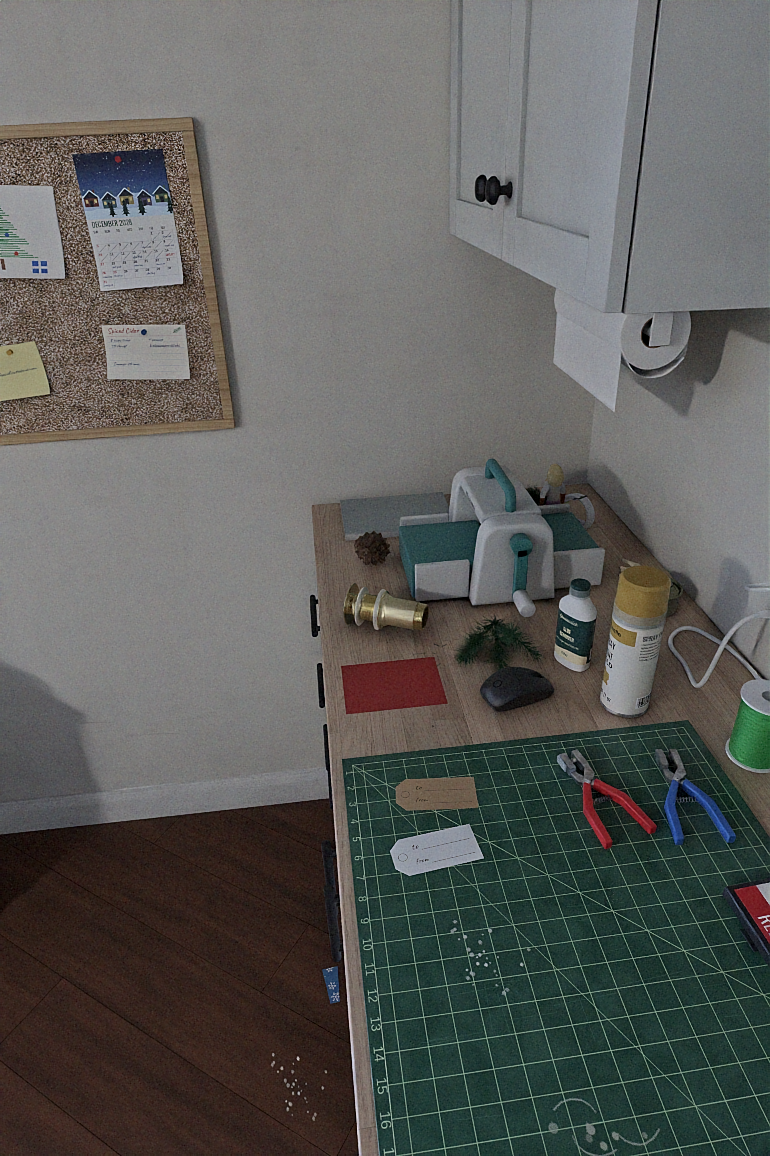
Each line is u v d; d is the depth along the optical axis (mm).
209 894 1790
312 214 1318
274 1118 1365
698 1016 635
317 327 1419
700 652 1092
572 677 1051
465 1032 631
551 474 1380
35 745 1845
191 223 1291
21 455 1472
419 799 859
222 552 1638
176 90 1199
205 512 1584
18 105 1181
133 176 1242
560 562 1219
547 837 807
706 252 676
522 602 1137
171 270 1316
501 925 718
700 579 1193
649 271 678
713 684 1027
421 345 1461
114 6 1133
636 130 619
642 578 895
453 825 826
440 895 749
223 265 1343
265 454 1535
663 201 649
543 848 795
